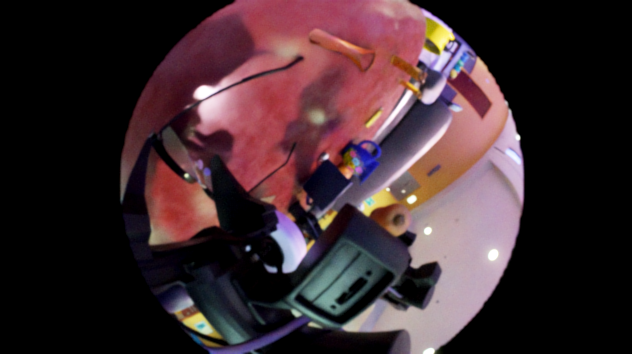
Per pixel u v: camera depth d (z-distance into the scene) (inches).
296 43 3.31
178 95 1.99
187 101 2.41
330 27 3.20
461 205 110.19
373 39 4.67
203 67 2.01
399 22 3.54
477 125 88.86
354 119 12.17
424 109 42.17
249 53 2.69
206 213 7.00
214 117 3.65
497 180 63.15
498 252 26.65
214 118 3.68
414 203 194.50
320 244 2.06
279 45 3.05
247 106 4.37
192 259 2.11
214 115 3.60
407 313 63.83
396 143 56.10
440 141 136.44
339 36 3.81
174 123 2.48
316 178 16.46
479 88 61.45
